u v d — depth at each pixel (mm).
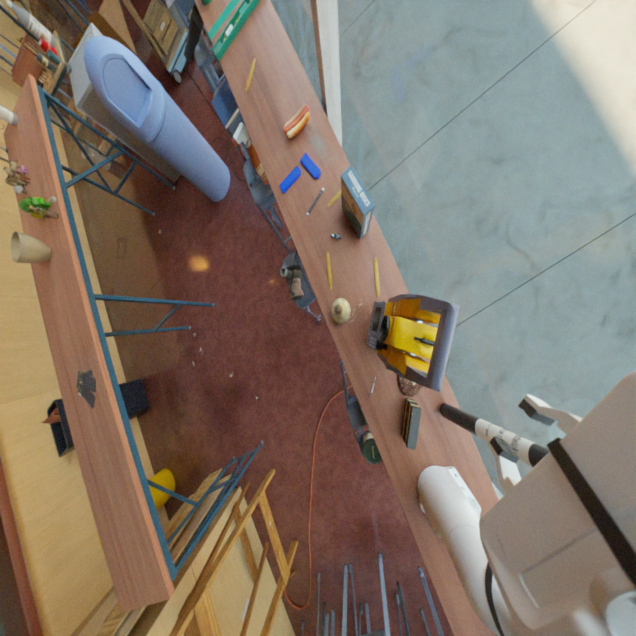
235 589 1502
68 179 2651
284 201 609
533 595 109
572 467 103
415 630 1513
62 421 1587
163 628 1055
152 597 847
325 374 1677
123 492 883
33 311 1869
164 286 2195
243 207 1869
